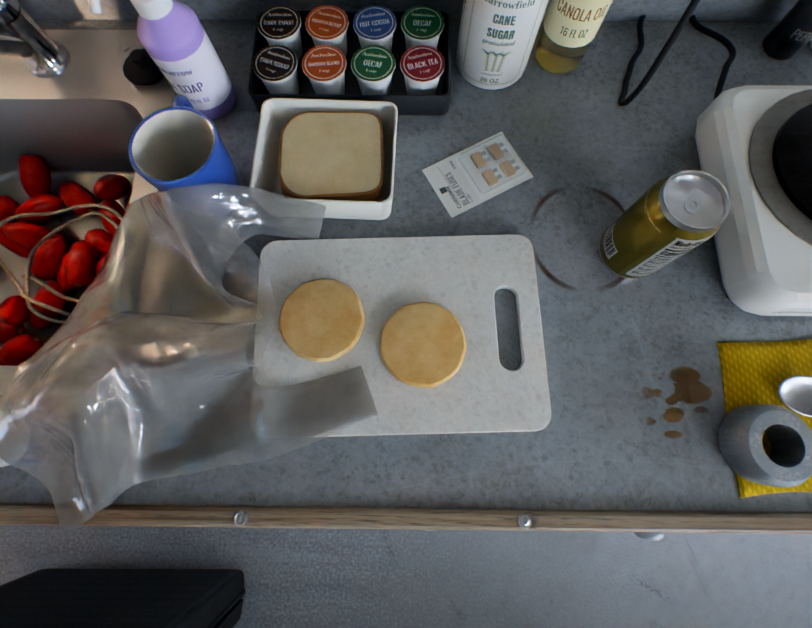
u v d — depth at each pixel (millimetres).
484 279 460
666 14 551
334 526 403
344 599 1194
